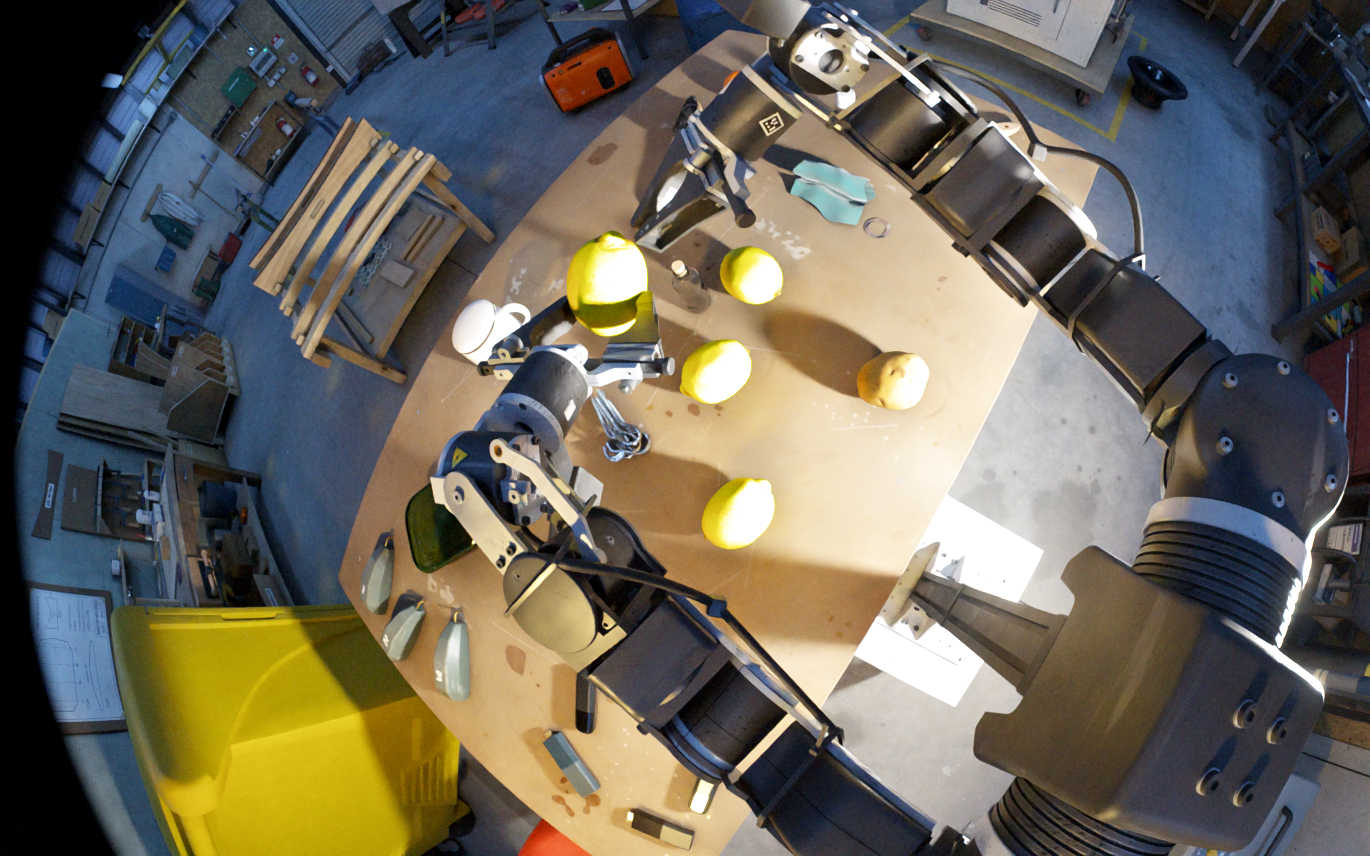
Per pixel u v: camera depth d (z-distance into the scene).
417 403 0.608
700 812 0.482
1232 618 0.148
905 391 0.533
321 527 1.352
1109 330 0.243
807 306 0.623
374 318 1.350
